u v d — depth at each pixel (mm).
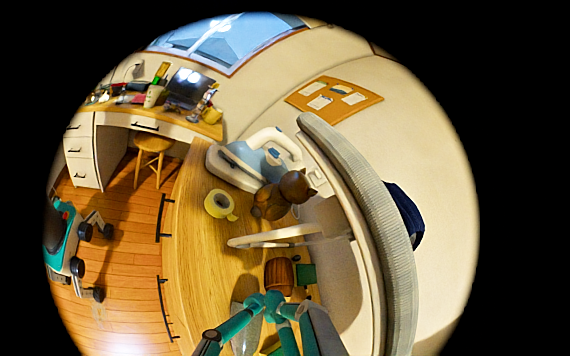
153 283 565
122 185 549
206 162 236
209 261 178
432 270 107
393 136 198
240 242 172
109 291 299
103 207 397
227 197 233
